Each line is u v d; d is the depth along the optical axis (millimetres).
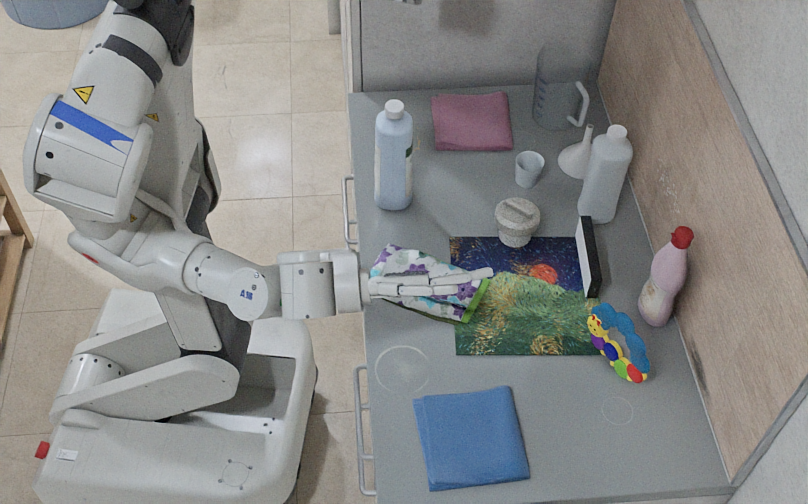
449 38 1909
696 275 1502
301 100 3265
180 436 2014
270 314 1301
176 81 1318
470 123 1895
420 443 1445
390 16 1851
